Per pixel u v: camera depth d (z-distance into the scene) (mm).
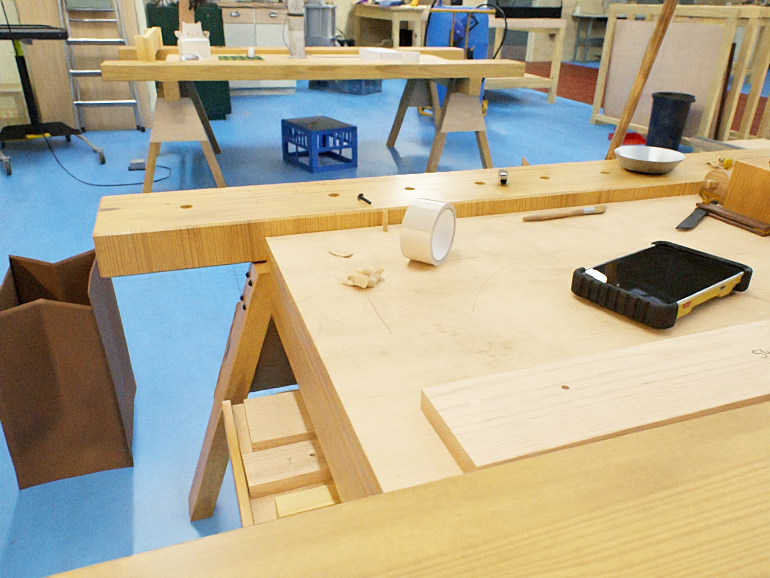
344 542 410
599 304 784
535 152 4353
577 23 10520
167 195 1090
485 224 1079
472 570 392
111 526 1249
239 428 1008
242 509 836
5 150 4038
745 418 543
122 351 1589
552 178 1251
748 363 637
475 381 595
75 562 1171
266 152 4177
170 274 2353
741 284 828
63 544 1208
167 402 1624
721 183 1202
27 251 2525
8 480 1360
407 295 816
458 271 892
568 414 551
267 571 389
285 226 1006
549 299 815
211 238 973
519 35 10366
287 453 921
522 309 787
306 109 5749
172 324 2003
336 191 1137
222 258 993
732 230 1077
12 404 1257
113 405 1327
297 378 858
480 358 678
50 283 1441
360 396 609
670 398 577
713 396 582
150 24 4687
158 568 389
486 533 420
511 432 526
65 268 1437
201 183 3470
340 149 4001
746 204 1132
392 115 5568
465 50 4901
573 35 10589
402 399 606
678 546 414
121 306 2108
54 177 3504
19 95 4136
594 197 1194
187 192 1109
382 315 764
